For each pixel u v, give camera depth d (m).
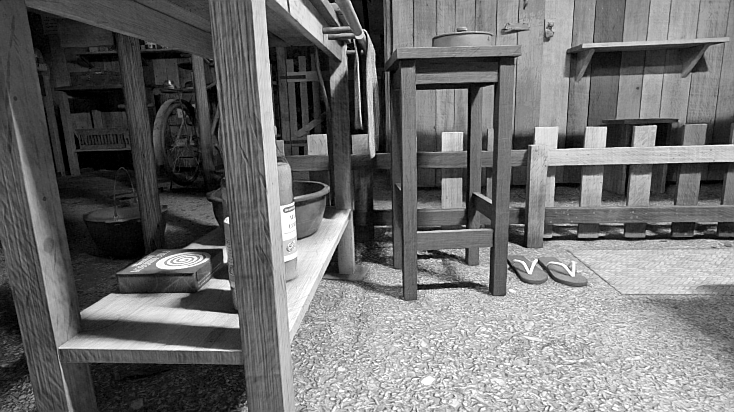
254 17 0.480
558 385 0.837
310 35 0.864
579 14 2.718
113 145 4.489
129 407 0.813
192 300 0.725
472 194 1.453
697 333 1.011
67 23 1.275
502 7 2.724
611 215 1.672
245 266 0.538
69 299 0.607
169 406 0.812
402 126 1.139
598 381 0.845
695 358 0.911
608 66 2.767
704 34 2.686
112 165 5.526
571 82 2.804
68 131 4.406
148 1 0.812
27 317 0.578
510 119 1.149
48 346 0.584
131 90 1.283
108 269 1.587
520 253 1.617
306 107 4.771
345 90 1.325
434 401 0.802
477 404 0.790
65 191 3.486
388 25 2.836
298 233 1.047
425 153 1.678
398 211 1.453
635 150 1.616
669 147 1.604
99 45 1.282
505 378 0.864
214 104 4.585
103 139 4.511
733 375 0.850
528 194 1.642
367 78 1.097
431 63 1.120
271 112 0.539
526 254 1.603
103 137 4.919
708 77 2.734
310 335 1.059
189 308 0.694
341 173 1.379
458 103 2.864
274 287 0.542
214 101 4.586
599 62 2.766
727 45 2.690
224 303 0.709
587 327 1.055
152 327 0.634
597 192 1.689
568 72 2.792
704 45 2.529
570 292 1.259
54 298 0.581
